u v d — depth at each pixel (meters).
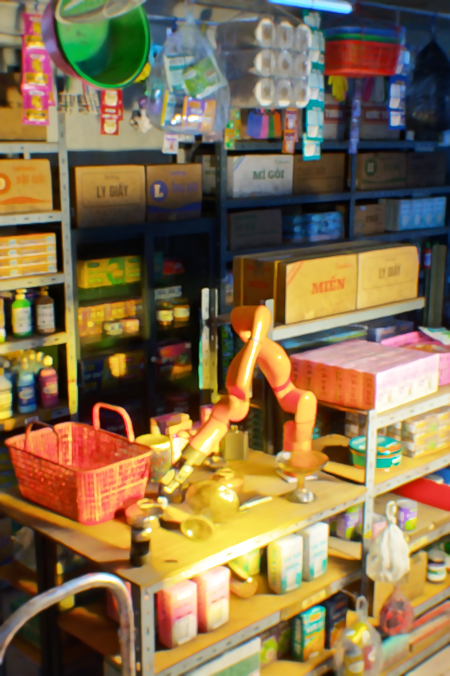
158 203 4.341
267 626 2.797
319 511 2.846
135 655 2.460
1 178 3.704
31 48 3.469
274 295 3.354
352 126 4.869
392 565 2.972
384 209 5.599
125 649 2.154
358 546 3.256
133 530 2.441
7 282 3.794
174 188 4.390
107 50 2.878
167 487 2.687
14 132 3.718
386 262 3.700
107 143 4.462
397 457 3.196
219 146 4.489
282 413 3.298
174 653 2.581
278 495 2.954
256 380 3.652
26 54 3.465
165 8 4.170
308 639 3.032
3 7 3.678
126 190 4.193
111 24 2.874
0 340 3.858
